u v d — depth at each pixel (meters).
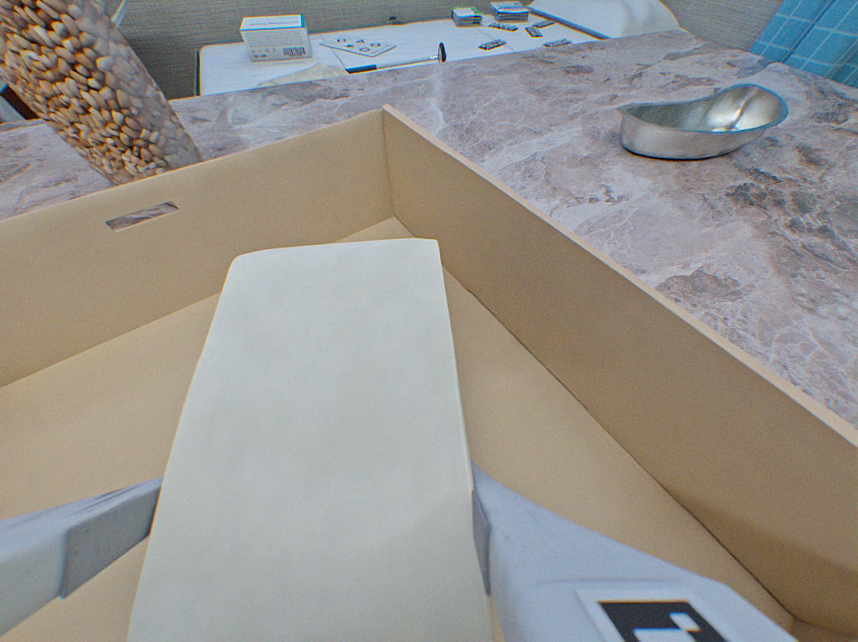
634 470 0.143
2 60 0.187
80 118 0.197
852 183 0.290
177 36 0.858
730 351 0.089
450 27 0.924
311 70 0.704
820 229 0.252
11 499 0.135
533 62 0.473
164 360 0.174
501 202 0.138
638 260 0.230
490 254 0.163
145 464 0.143
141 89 0.194
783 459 0.090
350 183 0.204
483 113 0.370
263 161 0.165
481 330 0.186
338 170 0.193
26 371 0.167
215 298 0.200
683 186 0.285
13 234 0.129
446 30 0.906
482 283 0.184
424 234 0.217
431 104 0.384
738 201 0.273
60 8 0.155
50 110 0.203
